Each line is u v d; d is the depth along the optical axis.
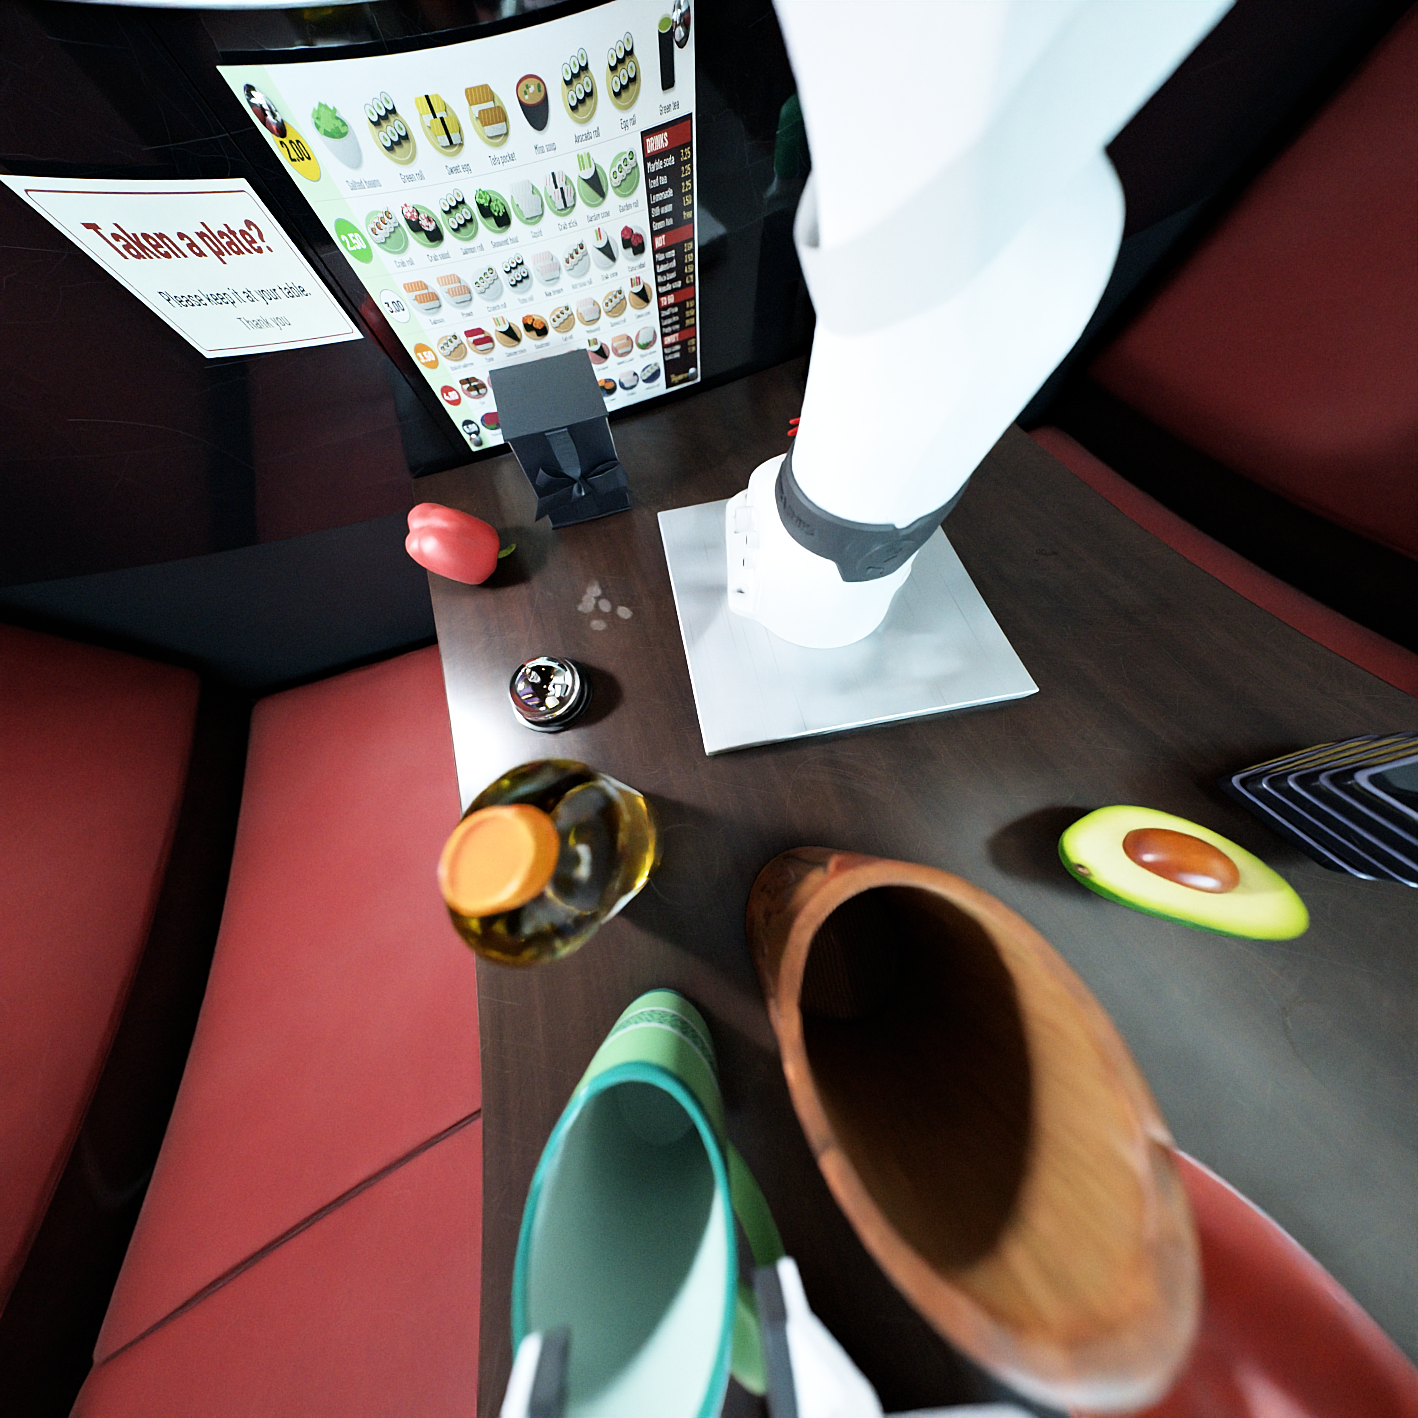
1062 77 0.116
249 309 0.372
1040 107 0.118
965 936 0.197
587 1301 0.186
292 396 0.426
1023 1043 0.176
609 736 0.359
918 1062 0.217
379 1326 0.448
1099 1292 0.134
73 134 0.317
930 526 0.242
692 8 0.333
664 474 0.485
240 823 0.647
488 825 0.150
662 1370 0.173
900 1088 0.207
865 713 0.332
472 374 0.441
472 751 0.363
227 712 0.710
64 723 0.518
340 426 0.455
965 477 0.222
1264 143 0.615
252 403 0.425
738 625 0.374
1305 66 0.566
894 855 0.306
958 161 0.121
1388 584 0.636
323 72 0.308
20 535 0.482
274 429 0.444
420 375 0.437
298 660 0.735
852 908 0.288
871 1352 0.231
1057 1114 0.161
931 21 0.111
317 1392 0.442
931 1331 0.232
